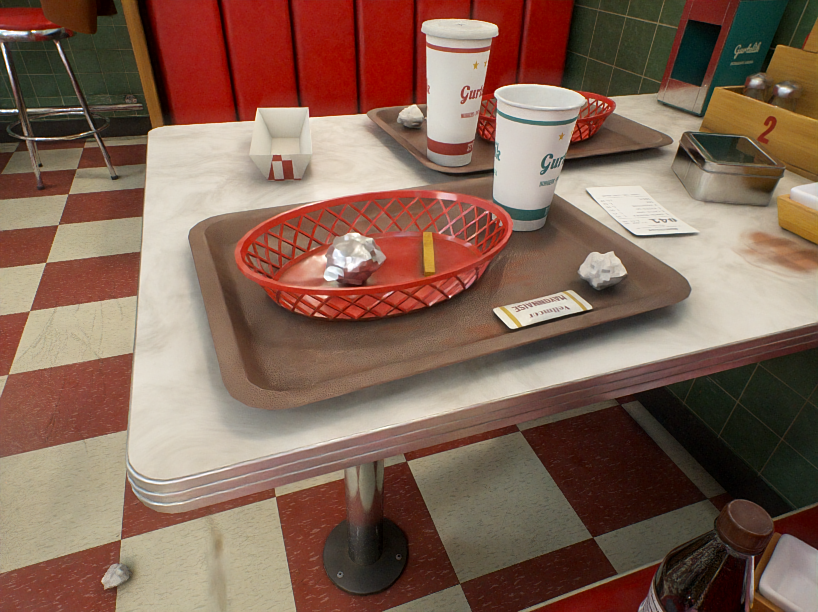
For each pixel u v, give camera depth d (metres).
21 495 1.178
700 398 1.272
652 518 1.184
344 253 0.463
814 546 0.633
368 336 0.437
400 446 0.377
